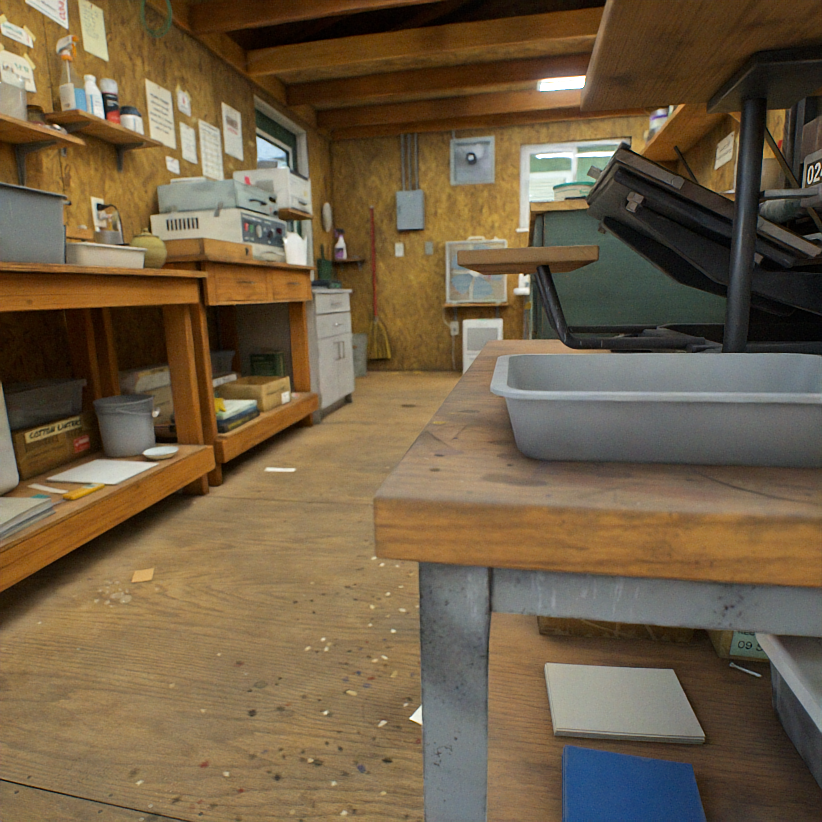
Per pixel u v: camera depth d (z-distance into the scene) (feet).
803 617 0.916
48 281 4.357
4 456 5.007
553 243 3.765
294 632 3.999
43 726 3.122
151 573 4.909
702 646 2.781
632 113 14.513
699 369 1.560
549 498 0.912
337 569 4.915
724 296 2.552
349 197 16.631
